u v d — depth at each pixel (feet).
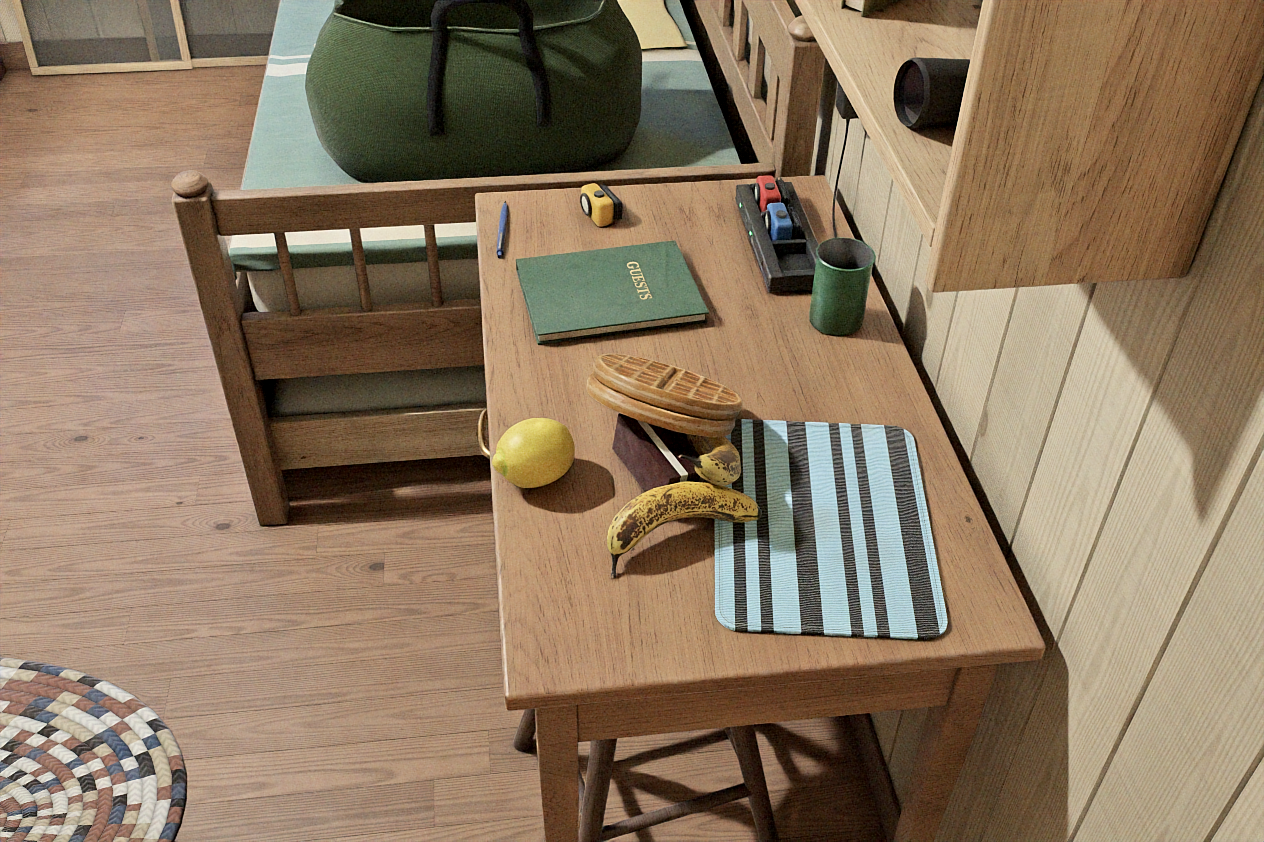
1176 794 3.434
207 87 12.111
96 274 9.723
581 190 5.891
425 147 6.959
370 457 7.800
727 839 6.181
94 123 11.536
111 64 12.247
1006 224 2.995
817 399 4.934
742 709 4.211
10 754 6.453
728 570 4.227
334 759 6.488
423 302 6.895
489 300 5.396
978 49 2.698
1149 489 3.458
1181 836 3.424
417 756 6.509
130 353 8.994
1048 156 2.880
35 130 11.418
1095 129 2.847
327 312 6.811
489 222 5.863
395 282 6.974
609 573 4.228
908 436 4.755
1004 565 4.286
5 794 6.279
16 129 11.426
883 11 4.013
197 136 11.383
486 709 6.736
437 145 6.963
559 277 5.422
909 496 4.510
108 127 11.483
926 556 4.291
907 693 4.273
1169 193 2.996
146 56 12.408
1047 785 4.286
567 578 4.208
